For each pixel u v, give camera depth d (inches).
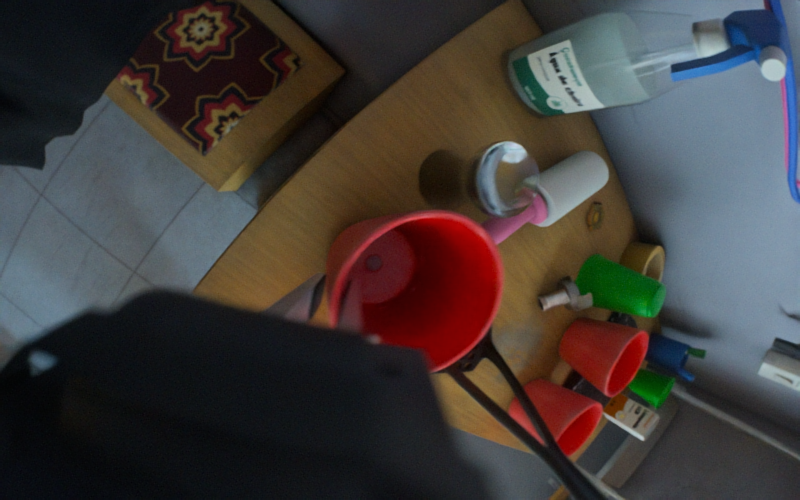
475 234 6.92
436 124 9.67
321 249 9.03
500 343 13.55
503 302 12.95
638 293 12.41
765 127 6.70
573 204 10.84
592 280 14.41
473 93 9.98
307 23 21.03
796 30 3.41
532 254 13.08
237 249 7.95
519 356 14.49
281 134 27.42
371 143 8.91
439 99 9.49
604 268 14.24
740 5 4.36
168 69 17.46
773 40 2.78
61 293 26.99
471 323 7.79
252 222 7.97
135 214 30.47
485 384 13.87
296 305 4.18
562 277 14.51
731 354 18.50
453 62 9.36
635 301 12.50
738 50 3.70
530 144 11.63
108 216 28.79
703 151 9.86
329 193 8.74
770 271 10.66
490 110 10.44
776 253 9.71
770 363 13.36
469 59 9.58
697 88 7.97
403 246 9.89
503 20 9.75
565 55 7.66
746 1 4.10
